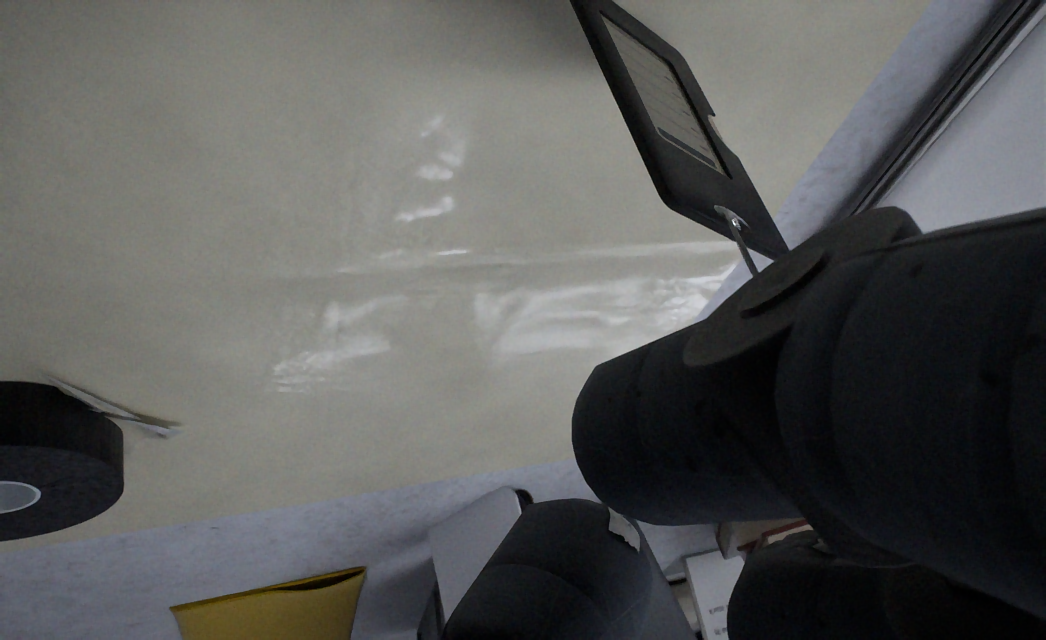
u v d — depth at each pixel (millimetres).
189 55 197
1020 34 260
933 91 294
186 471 377
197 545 458
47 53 187
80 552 422
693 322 397
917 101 297
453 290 313
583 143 263
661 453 57
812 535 76
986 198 345
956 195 336
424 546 577
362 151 238
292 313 297
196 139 219
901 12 254
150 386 311
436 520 538
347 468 425
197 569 489
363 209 259
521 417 434
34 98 196
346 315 307
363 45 208
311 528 485
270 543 487
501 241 291
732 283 374
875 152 317
